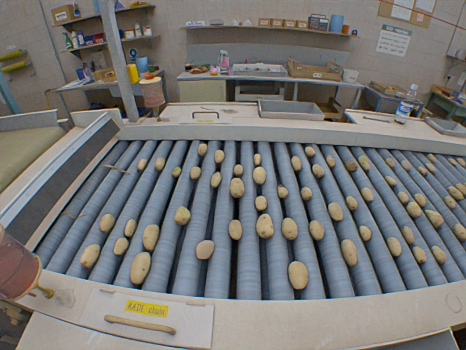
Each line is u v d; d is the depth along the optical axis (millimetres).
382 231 565
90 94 2885
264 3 2030
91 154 715
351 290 418
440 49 2009
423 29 1905
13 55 2257
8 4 1852
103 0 568
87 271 480
